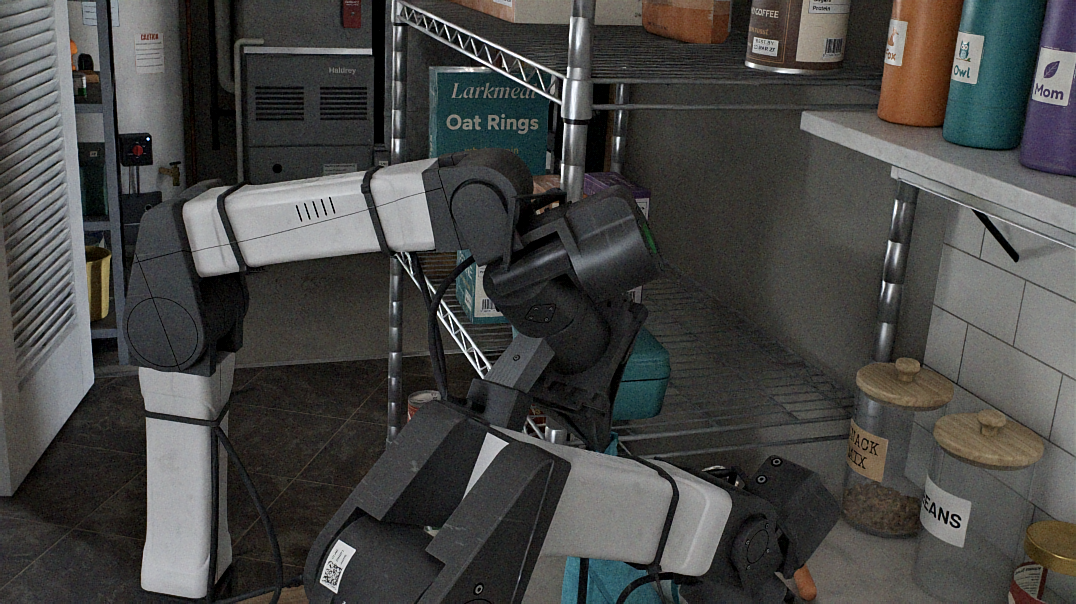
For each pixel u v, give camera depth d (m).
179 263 0.834
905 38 1.123
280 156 5.049
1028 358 1.233
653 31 1.625
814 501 0.818
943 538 1.170
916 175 1.028
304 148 5.070
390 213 0.819
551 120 2.355
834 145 1.578
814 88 1.617
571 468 0.603
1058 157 0.951
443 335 4.382
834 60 1.326
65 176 3.446
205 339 0.852
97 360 3.979
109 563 2.811
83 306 3.638
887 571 1.237
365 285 4.885
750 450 1.846
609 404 0.884
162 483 0.917
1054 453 1.205
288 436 3.510
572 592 1.027
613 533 0.652
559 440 1.314
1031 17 1.012
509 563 0.561
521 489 0.554
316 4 4.973
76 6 4.782
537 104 2.014
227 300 0.894
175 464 0.910
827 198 1.601
